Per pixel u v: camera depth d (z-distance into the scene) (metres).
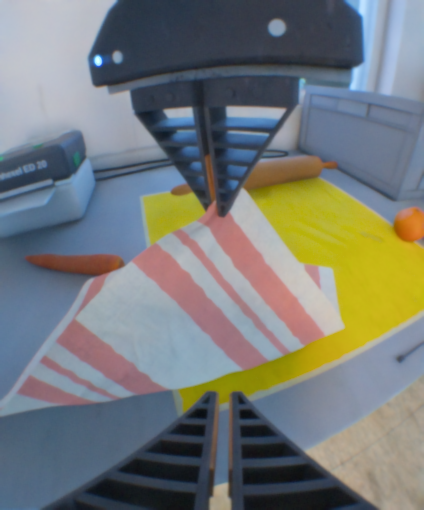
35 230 0.368
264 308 0.161
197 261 0.154
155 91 0.094
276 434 0.060
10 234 0.344
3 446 0.118
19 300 0.239
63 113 0.484
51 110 0.468
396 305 0.214
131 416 0.150
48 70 0.404
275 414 0.149
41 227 0.359
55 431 0.135
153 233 0.335
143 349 0.145
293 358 0.182
